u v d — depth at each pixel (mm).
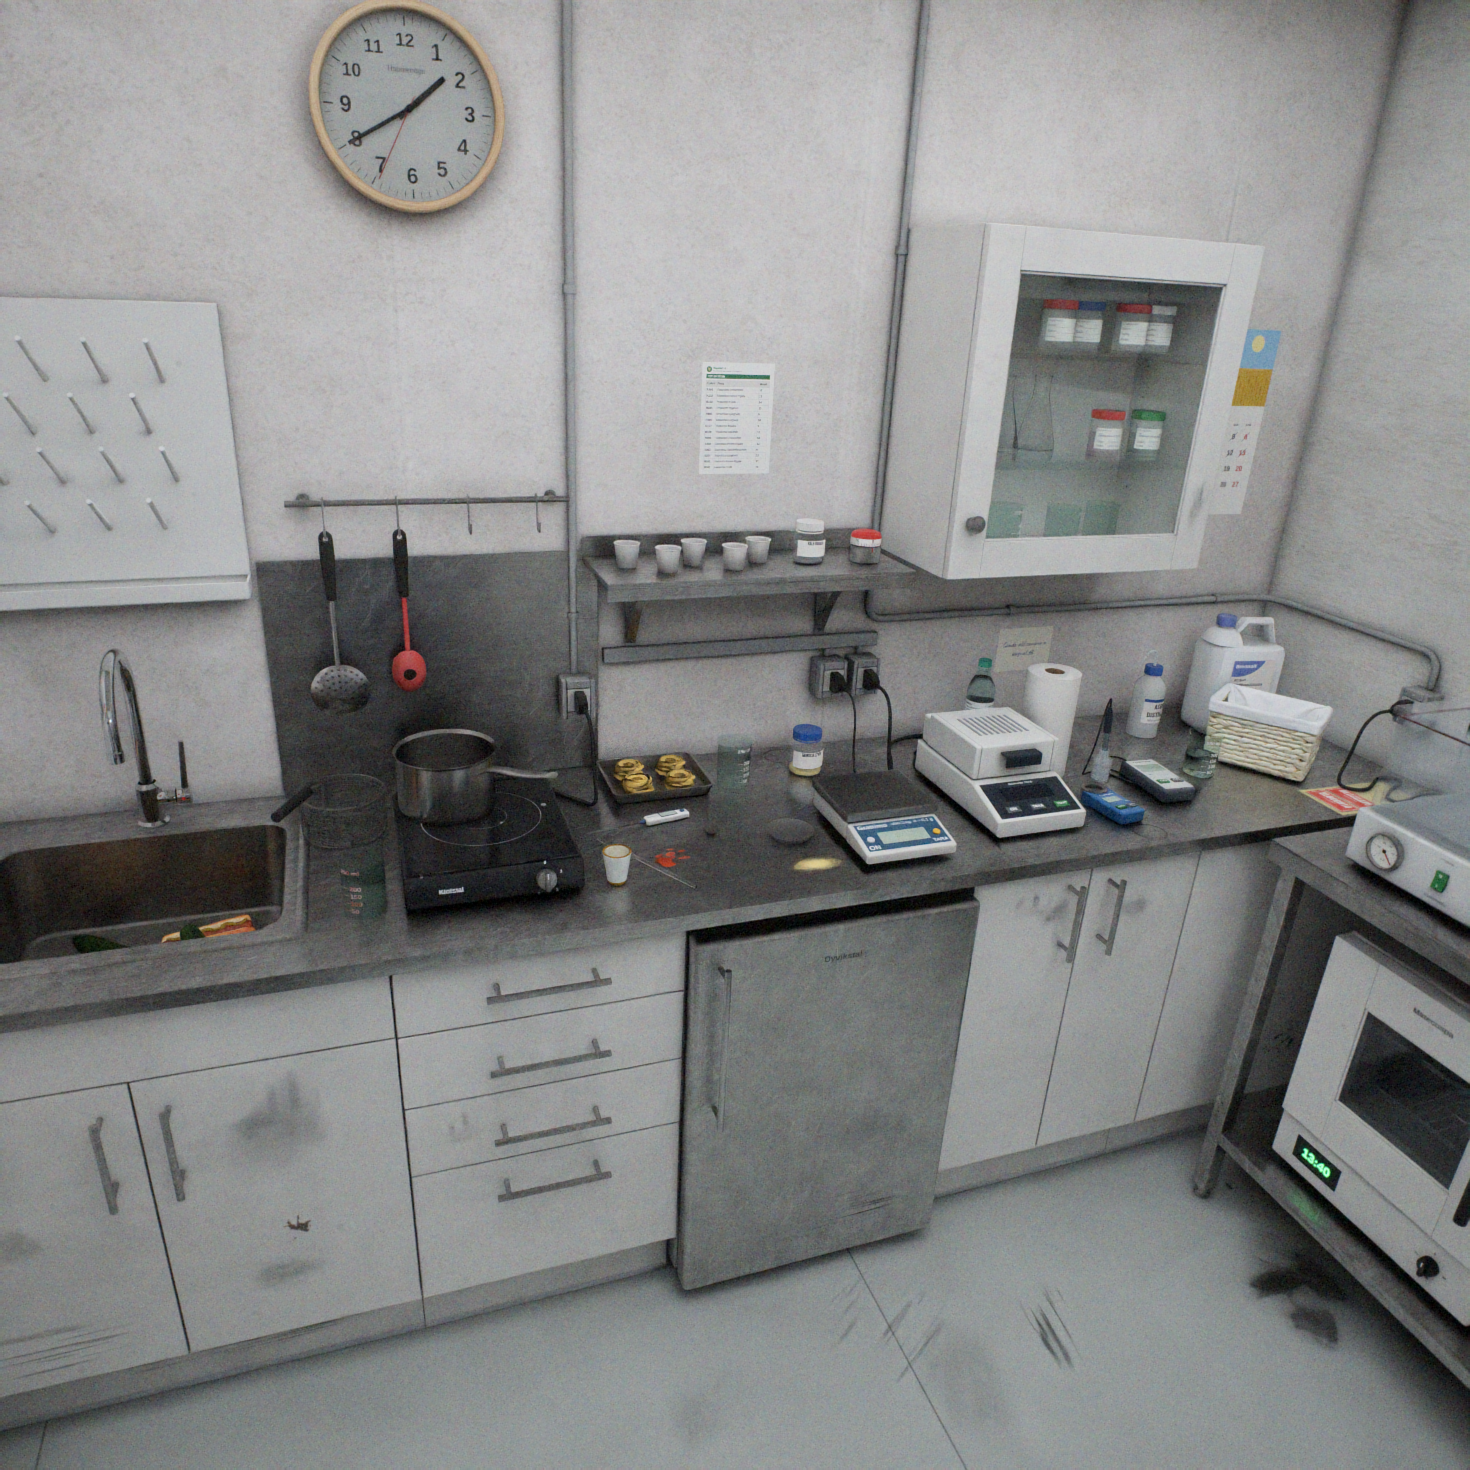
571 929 1678
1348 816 2188
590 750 2241
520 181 1800
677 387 2021
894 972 1931
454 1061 1738
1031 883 2015
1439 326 2221
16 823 1912
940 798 2182
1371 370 2380
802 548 2077
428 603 2013
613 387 1982
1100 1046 2266
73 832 1887
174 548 1826
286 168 1683
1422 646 2311
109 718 1656
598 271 1896
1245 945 2299
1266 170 2254
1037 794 2079
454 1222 1867
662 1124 1945
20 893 1833
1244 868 2202
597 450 2016
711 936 1792
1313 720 2391
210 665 1933
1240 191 2253
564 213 1830
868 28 1888
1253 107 2189
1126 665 2646
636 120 1823
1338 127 2271
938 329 1971
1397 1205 1966
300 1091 1664
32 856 1836
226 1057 1600
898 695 2455
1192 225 2246
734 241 1953
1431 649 2307
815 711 2397
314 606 1946
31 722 1869
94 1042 1522
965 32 1945
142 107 1593
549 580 2073
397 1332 2005
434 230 1786
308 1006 1613
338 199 1723
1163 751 2470
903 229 2030
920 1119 2106
